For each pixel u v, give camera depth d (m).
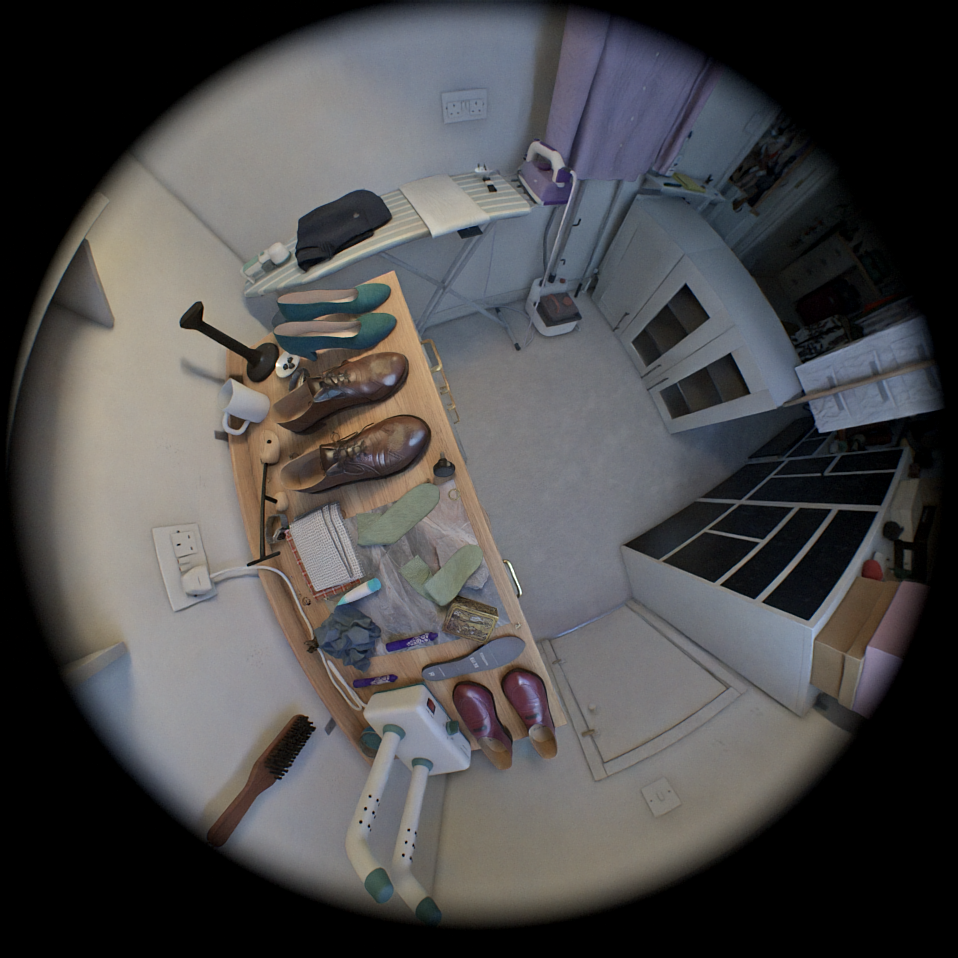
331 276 0.774
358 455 0.378
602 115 0.273
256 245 0.489
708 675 0.522
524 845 0.244
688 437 1.303
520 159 0.520
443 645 0.405
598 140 0.347
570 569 1.239
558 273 1.231
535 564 1.246
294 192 0.404
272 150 0.269
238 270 0.490
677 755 0.336
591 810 0.292
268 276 0.476
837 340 0.920
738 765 0.217
